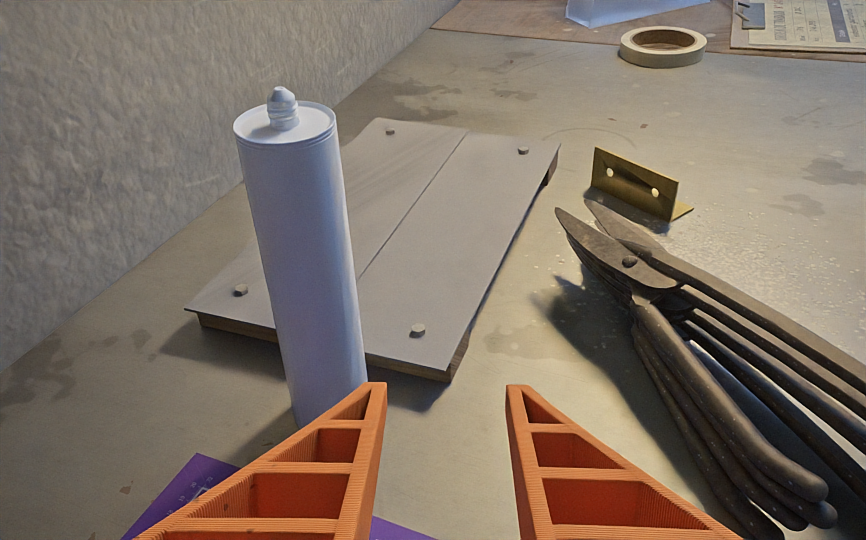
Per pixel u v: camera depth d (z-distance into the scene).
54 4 0.514
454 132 0.749
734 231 0.628
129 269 0.626
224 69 0.688
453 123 0.824
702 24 1.043
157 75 0.612
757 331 0.454
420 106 0.865
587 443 0.113
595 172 0.689
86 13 0.539
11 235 0.517
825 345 0.417
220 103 0.692
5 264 0.517
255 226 0.383
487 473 0.434
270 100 0.350
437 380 0.496
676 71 0.914
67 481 0.443
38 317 0.551
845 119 0.785
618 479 0.103
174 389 0.501
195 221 0.675
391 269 0.565
